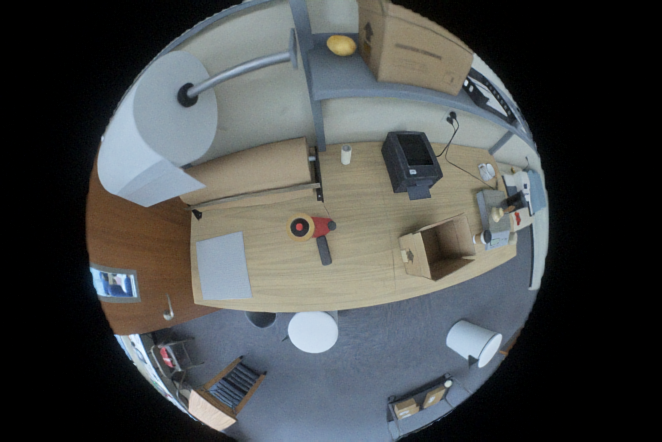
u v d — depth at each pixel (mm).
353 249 690
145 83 93
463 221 463
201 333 1512
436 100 229
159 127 177
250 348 1443
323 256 656
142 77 70
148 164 199
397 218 696
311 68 260
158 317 538
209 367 1398
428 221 677
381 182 735
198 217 790
